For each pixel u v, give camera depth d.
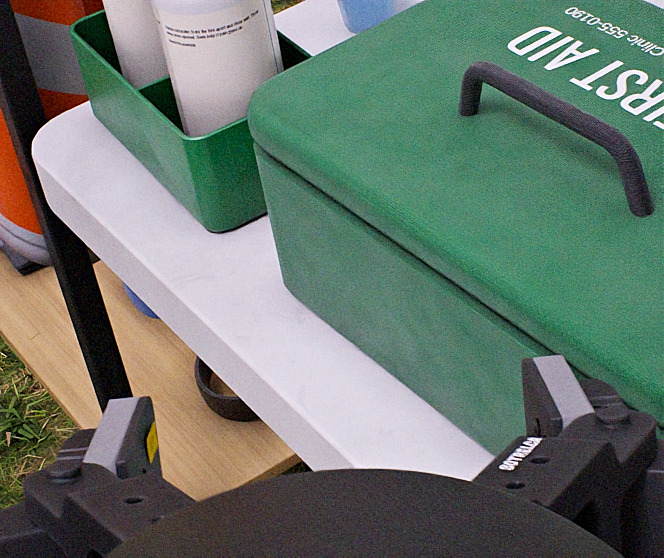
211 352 0.893
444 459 0.766
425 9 0.860
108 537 0.192
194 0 0.872
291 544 0.126
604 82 0.777
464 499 0.138
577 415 0.235
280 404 0.829
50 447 1.886
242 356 0.850
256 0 0.888
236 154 0.910
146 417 0.262
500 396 0.720
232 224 0.933
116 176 1.003
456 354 0.738
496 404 0.728
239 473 1.498
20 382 1.988
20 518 0.227
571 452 0.201
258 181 0.928
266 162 0.818
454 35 0.834
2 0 1.095
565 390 0.247
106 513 0.197
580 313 0.647
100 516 0.196
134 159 1.015
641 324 0.636
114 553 0.142
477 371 0.728
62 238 1.214
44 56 1.166
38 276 1.791
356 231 0.765
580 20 0.826
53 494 0.221
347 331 0.833
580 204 0.704
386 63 0.822
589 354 0.638
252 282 0.897
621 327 0.636
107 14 0.984
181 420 1.568
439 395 0.775
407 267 0.737
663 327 0.633
